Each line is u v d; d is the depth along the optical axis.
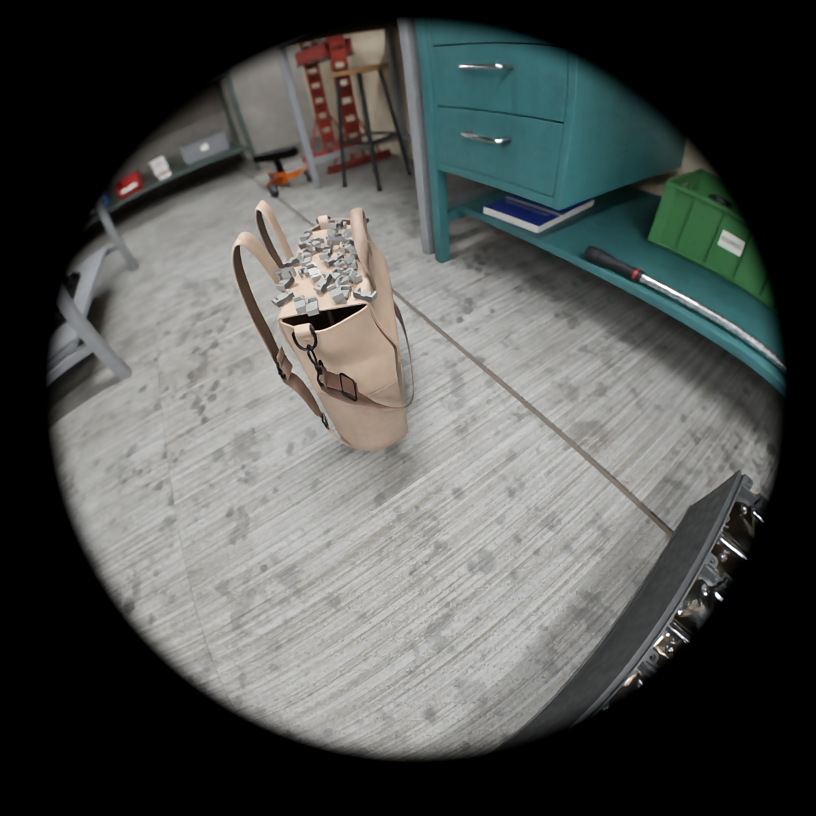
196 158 2.377
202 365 0.959
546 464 0.645
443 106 0.775
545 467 0.641
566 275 1.048
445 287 1.071
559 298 0.974
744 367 0.732
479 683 0.431
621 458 0.632
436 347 0.893
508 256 1.156
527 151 0.647
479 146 0.746
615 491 0.592
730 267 0.646
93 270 1.194
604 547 0.532
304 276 0.504
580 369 0.790
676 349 0.797
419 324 0.964
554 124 0.561
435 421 0.739
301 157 2.376
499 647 0.460
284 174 1.933
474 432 0.710
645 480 0.596
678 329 0.842
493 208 0.948
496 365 0.827
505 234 1.266
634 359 0.791
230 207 1.941
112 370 0.923
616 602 0.475
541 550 0.544
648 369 0.766
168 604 0.532
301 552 0.585
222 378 0.910
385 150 2.187
